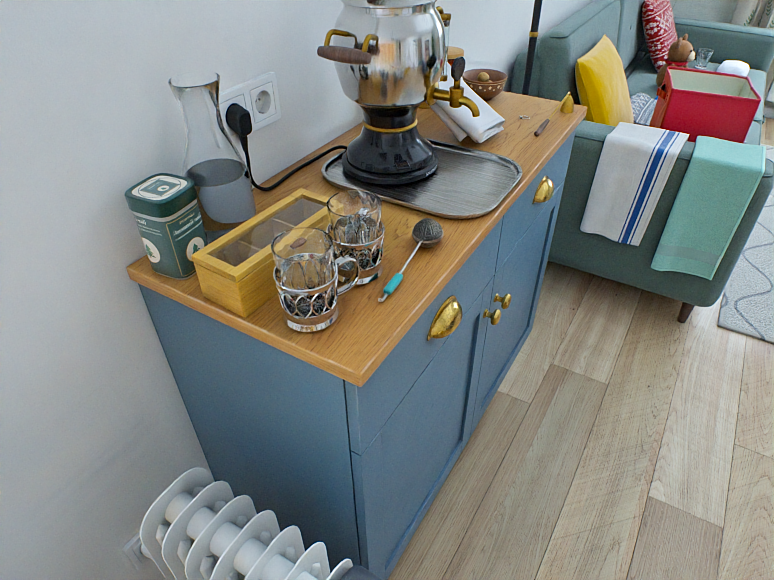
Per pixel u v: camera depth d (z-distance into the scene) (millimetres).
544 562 1286
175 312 801
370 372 639
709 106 1734
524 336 1646
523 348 1853
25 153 614
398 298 721
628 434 1570
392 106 876
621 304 2027
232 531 753
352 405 683
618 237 1812
